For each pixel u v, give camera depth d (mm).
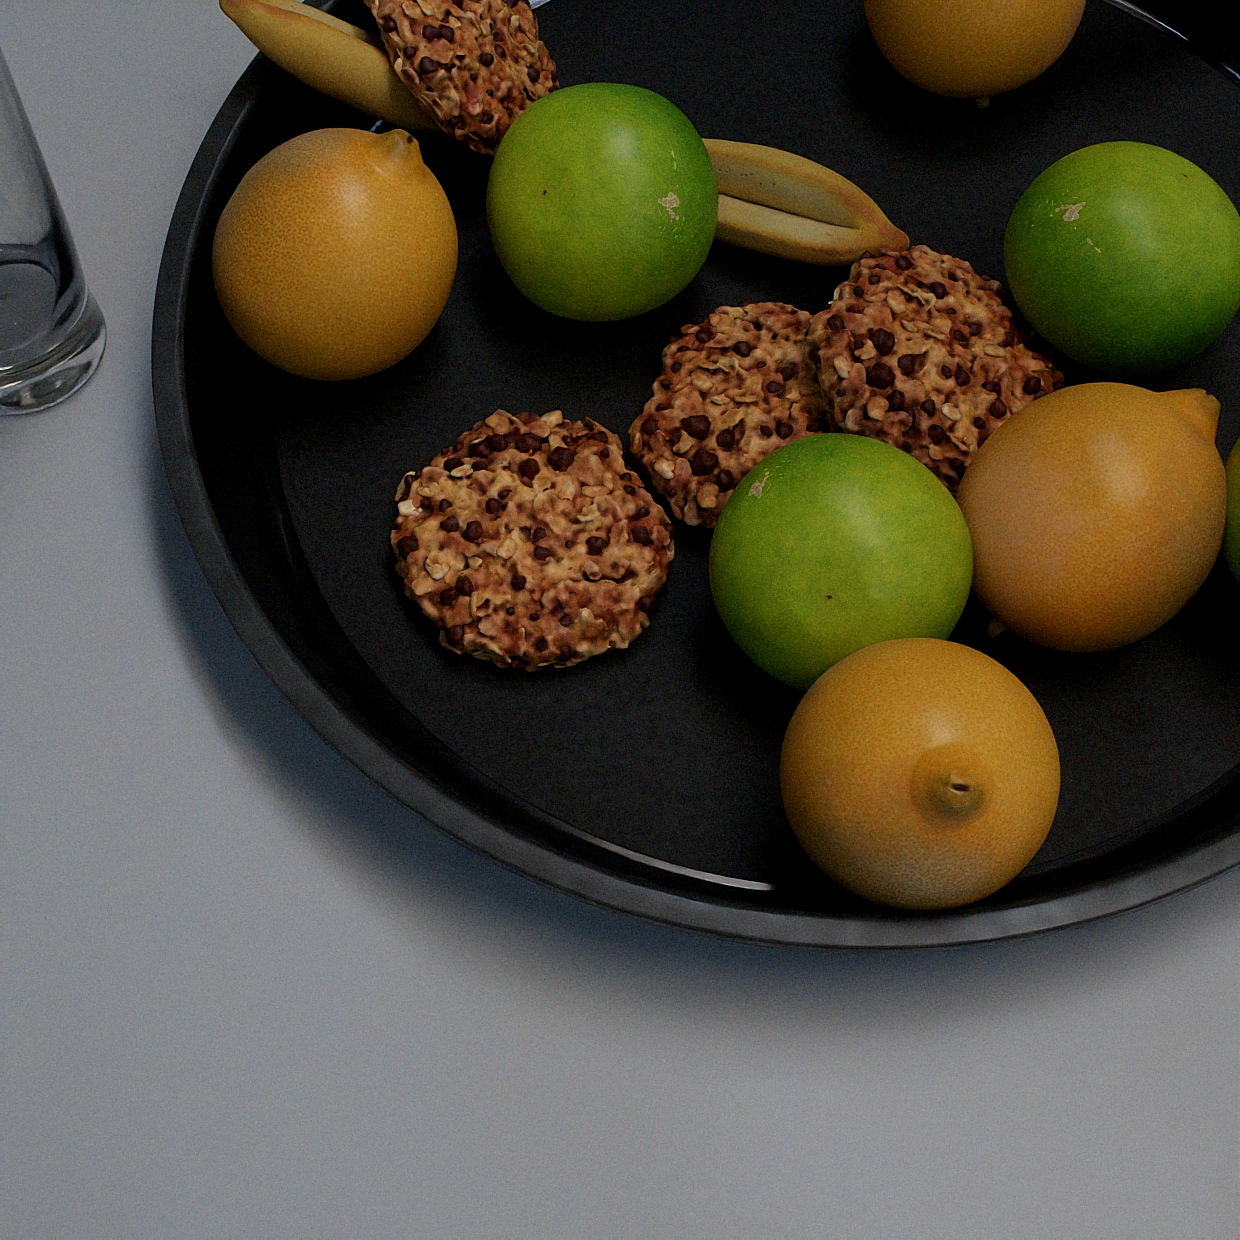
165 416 527
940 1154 474
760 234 568
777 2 628
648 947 498
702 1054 486
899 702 447
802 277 582
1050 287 529
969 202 592
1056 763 459
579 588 520
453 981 496
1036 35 568
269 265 522
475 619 520
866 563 477
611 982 495
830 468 485
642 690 525
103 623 542
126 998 496
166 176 609
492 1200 473
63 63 629
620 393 566
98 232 600
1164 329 524
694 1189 472
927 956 495
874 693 451
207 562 507
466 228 593
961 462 524
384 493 554
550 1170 475
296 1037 491
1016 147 600
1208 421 494
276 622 504
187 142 614
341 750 484
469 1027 491
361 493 554
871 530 477
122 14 638
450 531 527
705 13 626
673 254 539
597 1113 481
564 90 546
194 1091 486
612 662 529
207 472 524
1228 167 595
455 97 560
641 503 533
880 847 446
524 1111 481
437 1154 478
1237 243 527
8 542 554
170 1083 487
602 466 536
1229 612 531
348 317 526
